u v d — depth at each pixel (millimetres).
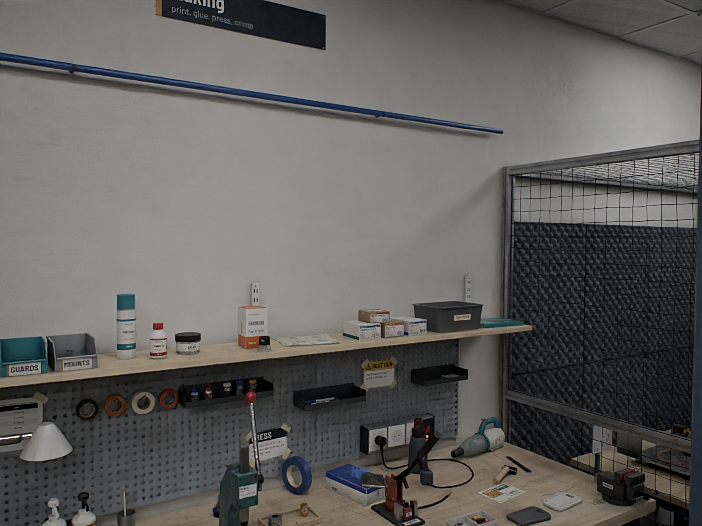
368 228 2334
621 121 3193
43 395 1713
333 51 2222
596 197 3100
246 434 2087
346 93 2259
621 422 2230
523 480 2223
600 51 3076
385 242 2381
